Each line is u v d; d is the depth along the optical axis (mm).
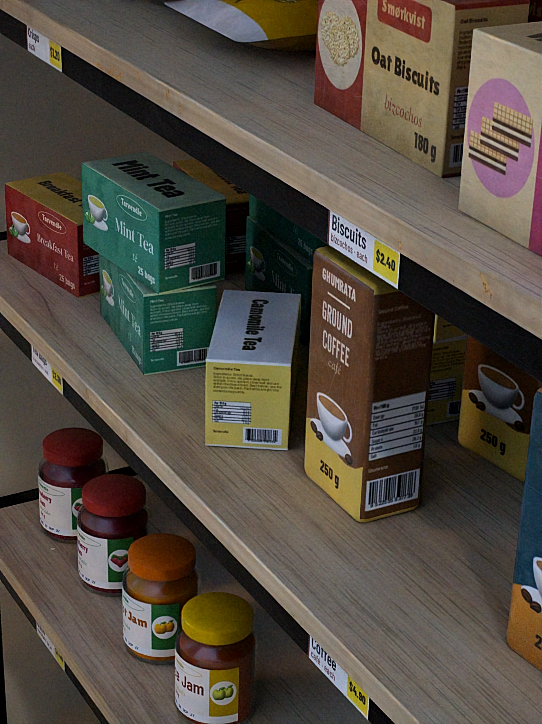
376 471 1092
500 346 779
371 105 950
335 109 993
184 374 1320
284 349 1194
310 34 1178
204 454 1197
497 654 976
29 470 1950
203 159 1036
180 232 1270
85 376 1312
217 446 1209
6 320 1474
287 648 1497
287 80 1070
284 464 1186
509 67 780
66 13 1227
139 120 1115
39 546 1647
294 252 1376
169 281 1283
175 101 1042
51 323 1406
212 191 1291
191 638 1351
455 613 1015
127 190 1289
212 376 1181
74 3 1259
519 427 1152
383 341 1048
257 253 1444
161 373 1321
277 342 1205
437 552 1081
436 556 1076
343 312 1067
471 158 824
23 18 1264
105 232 1339
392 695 937
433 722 914
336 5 968
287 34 1076
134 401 1273
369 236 868
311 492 1150
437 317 1202
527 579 945
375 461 1088
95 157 1822
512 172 794
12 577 1600
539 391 902
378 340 1046
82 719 2156
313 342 1115
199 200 1271
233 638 1345
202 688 1359
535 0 915
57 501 1628
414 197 862
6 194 1521
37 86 1751
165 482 1186
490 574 1058
